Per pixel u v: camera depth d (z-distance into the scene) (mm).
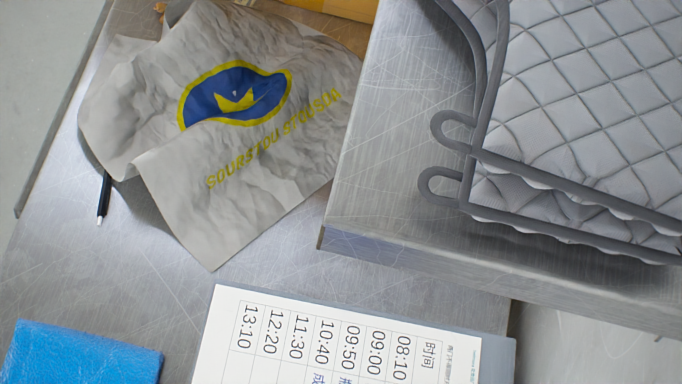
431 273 581
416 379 1075
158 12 1285
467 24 623
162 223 1137
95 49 1245
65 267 1097
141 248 1119
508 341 1112
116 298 1086
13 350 1013
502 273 565
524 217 558
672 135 549
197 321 1084
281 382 1056
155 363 1036
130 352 1034
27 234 1111
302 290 1117
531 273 562
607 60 568
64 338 1019
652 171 534
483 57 611
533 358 1093
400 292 1130
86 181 1153
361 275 1134
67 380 1014
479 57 612
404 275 1141
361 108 603
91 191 1147
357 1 1285
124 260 1110
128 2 1287
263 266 1126
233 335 1076
